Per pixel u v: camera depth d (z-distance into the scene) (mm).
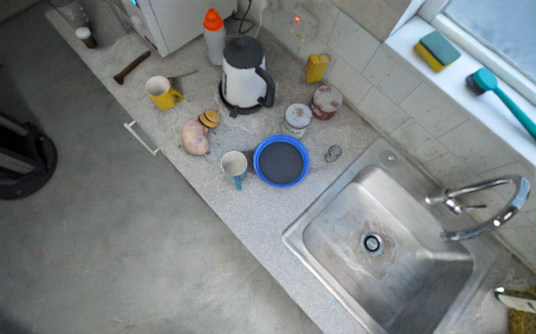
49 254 1549
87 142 1788
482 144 676
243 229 801
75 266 1539
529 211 699
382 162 895
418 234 973
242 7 1067
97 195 1680
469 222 855
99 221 1630
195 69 972
